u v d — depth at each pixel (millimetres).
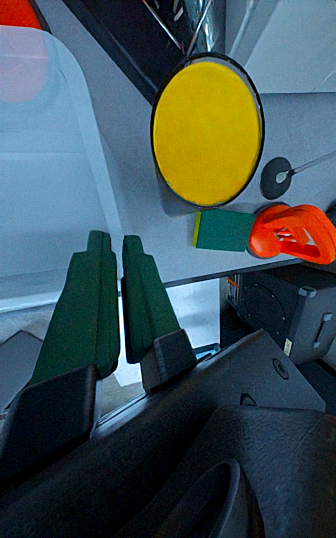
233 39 128
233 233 199
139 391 1567
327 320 562
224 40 148
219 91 56
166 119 57
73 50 133
